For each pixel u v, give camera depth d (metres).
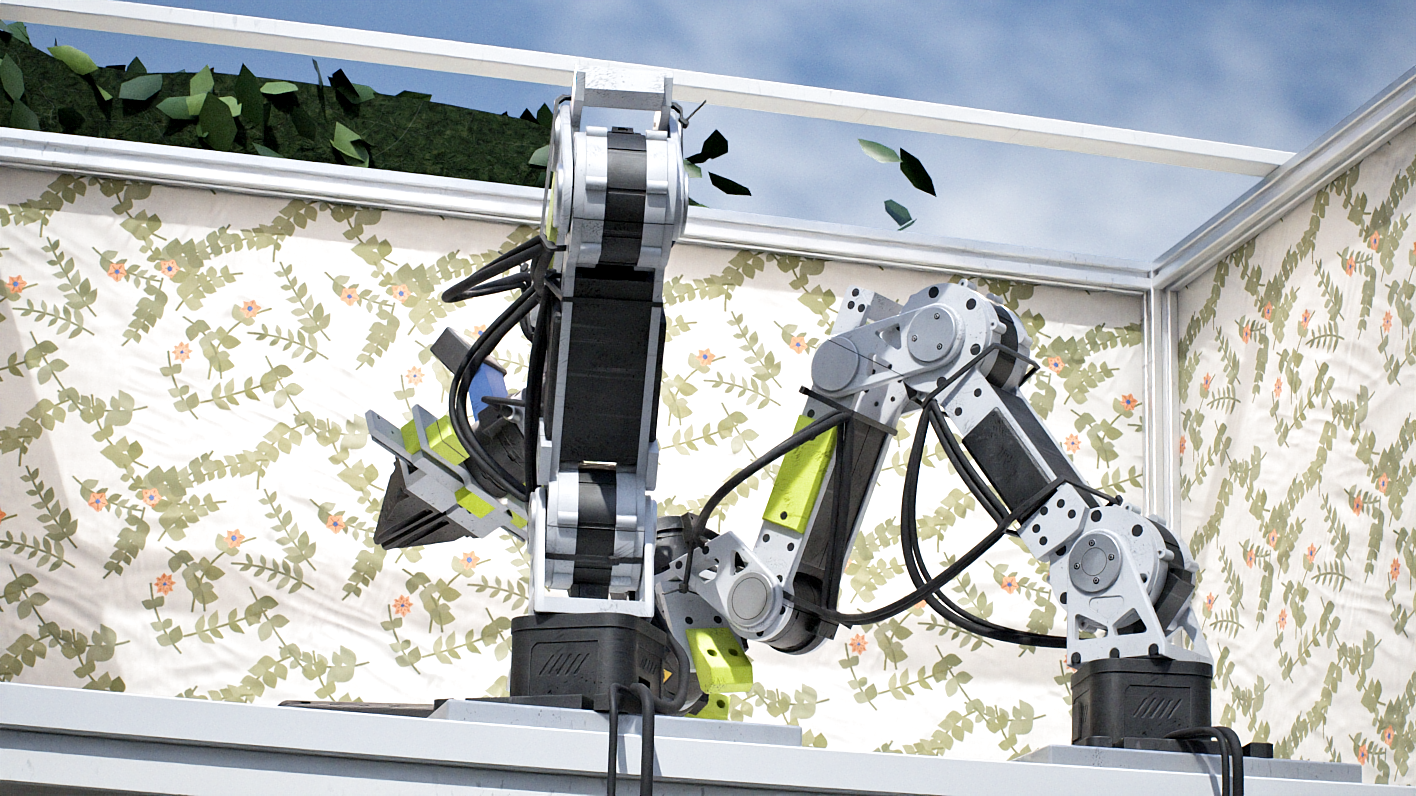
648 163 1.932
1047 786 1.936
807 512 2.269
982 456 2.187
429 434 2.219
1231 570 2.958
